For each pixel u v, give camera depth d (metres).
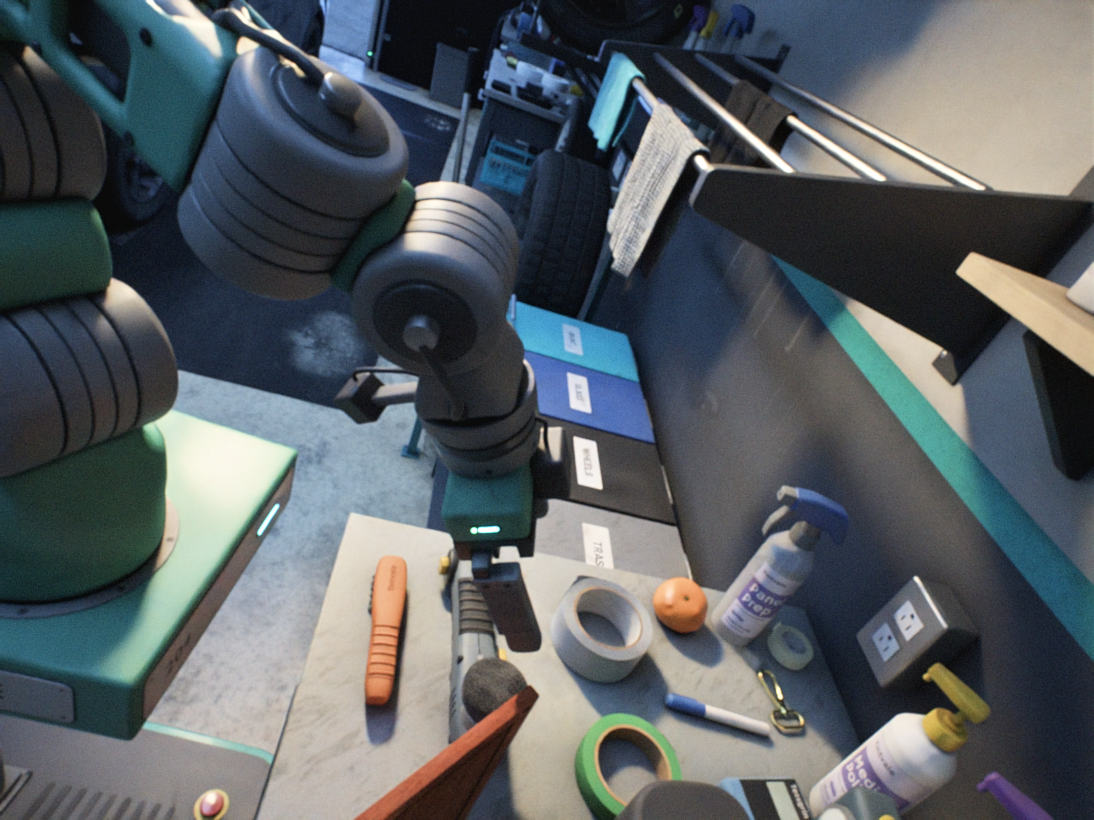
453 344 0.304
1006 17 0.883
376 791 0.569
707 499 1.321
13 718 1.078
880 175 0.724
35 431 0.412
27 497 0.458
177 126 0.268
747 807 0.644
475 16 6.309
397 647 0.682
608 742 0.680
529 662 0.723
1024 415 0.703
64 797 1.021
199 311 2.490
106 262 0.445
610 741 0.682
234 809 1.077
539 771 0.631
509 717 0.442
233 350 2.379
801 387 1.108
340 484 2.056
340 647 0.660
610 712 0.709
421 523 2.047
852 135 1.155
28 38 0.290
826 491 0.978
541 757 0.643
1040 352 0.544
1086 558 0.609
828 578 0.926
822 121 1.267
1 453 0.409
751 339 1.316
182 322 2.404
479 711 0.557
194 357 2.277
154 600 0.533
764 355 1.251
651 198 0.870
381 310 0.294
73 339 0.425
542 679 0.712
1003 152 0.824
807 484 1.025
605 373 1.717
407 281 0.284
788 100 1.430
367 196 0.270
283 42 0.262
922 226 0.696
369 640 0.677
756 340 1.296
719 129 1.201
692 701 0.740
